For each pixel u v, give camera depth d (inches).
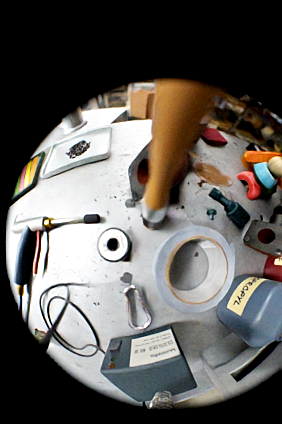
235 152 9.26
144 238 6.17
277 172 5.00
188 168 7.29
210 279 6.25
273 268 7.41
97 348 4.35
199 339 6.48
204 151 7.95
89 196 5.49
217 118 31.95
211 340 6.71
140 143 6.54
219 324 6.96
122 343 4.40
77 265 5.06
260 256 8.50
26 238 3.32
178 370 3.10
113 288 5.51
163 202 3.00
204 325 6.65
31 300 3.53
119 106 41.30
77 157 5.10
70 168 5.04
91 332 4.76
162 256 4.49
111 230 5.15
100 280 5.37
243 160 8.96
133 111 27.77
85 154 5.27
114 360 3.09
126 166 6.18
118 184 5.99
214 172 7.85
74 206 5.20
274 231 5.95
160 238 6.39
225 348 5.82
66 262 4.87
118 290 5.57
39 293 3.93
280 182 6.85
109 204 5.80
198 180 7.39
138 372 2.69
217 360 4.96
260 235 7.28
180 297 4.68
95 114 9.06
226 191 7.99
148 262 6.12
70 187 5.12
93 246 5.42
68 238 5.01
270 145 47.81
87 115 8.61
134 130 6.50
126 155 6.22
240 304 5.04
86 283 5.12
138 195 5.35
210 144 8.32
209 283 6.07
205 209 7.29
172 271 6.41
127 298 5.31
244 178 7.91
